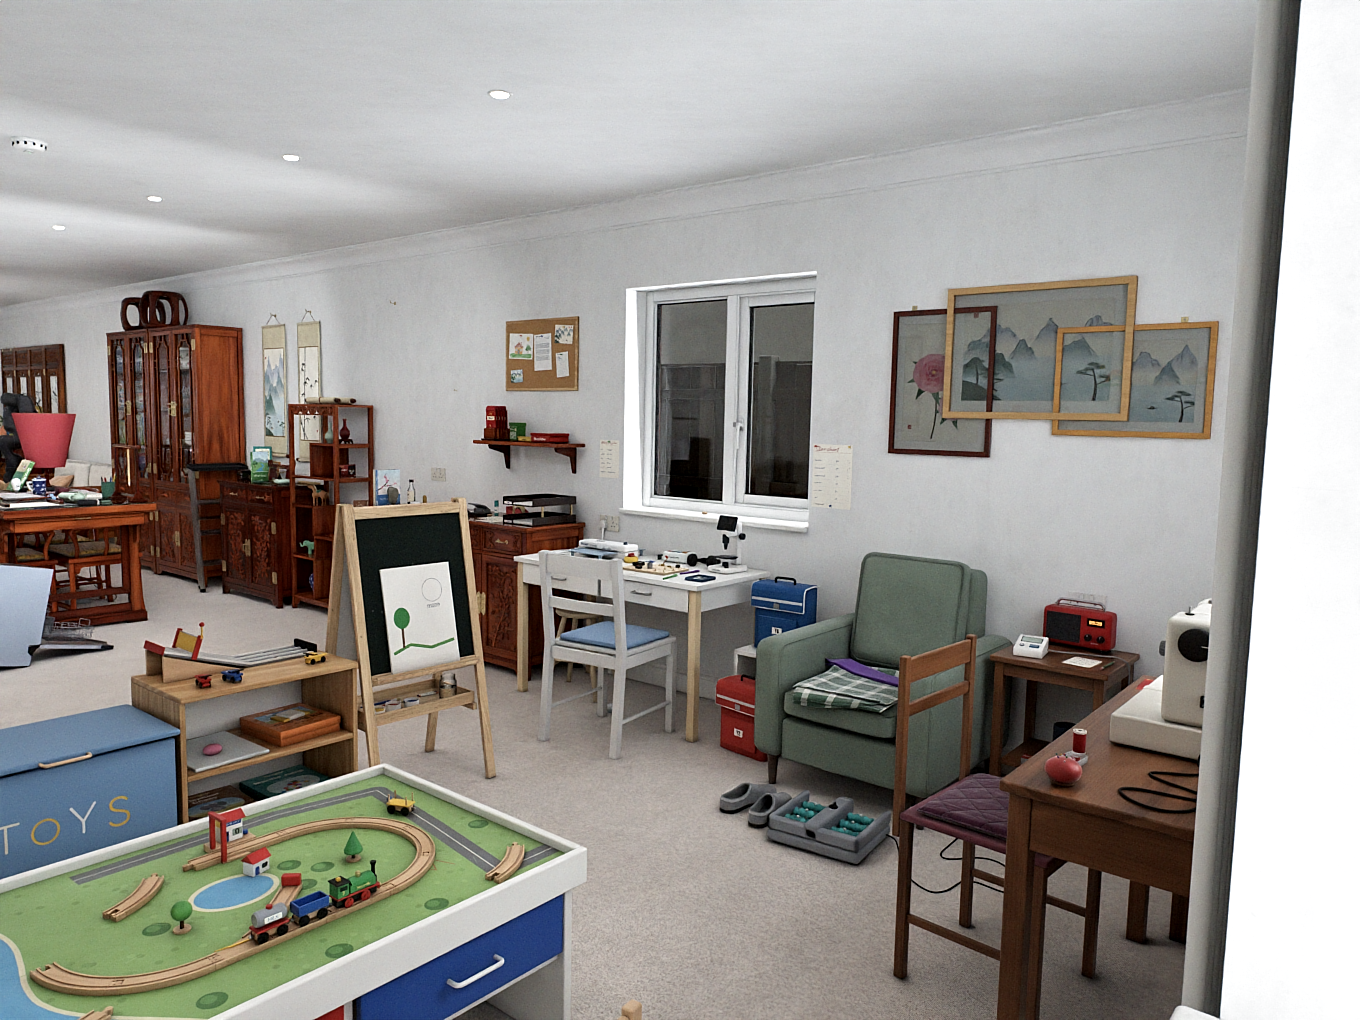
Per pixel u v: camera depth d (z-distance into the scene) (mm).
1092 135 3619
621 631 4062
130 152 4331
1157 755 2059
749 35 2867
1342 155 739
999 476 3973
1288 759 787
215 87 3429
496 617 5395
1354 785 760
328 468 6905
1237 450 1111
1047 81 3202
